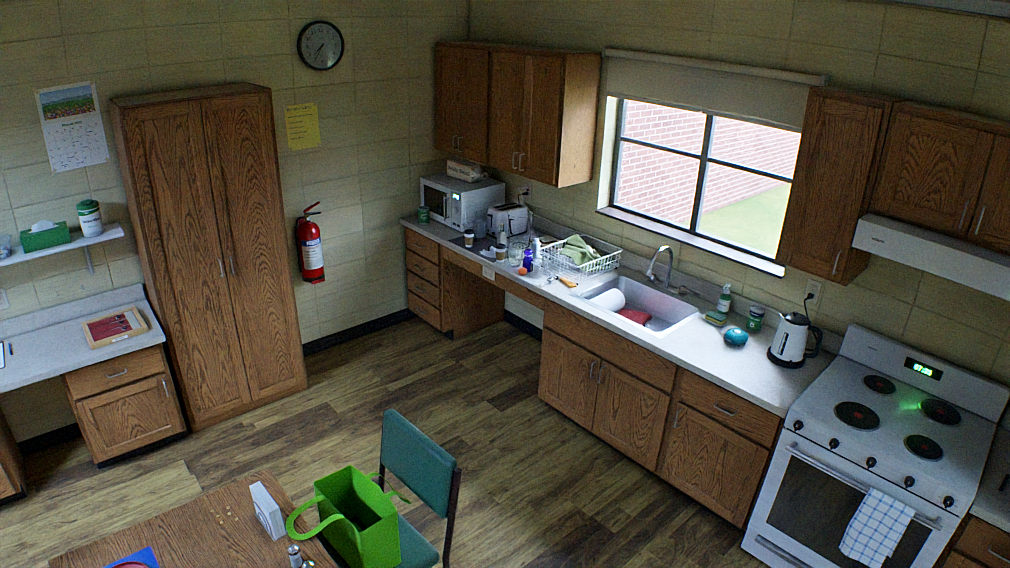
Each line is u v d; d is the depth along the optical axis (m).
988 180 1.687
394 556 1.933
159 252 2.702
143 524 1.703
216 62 2.951
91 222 2.640
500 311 4.504
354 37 3.445
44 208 2.588
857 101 1.988
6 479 2.400
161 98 2.578
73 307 2.819
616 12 3.042
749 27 2.513
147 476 2.829
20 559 2.225
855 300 2.470
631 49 3.039
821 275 2.279
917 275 2.228
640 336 2.715
